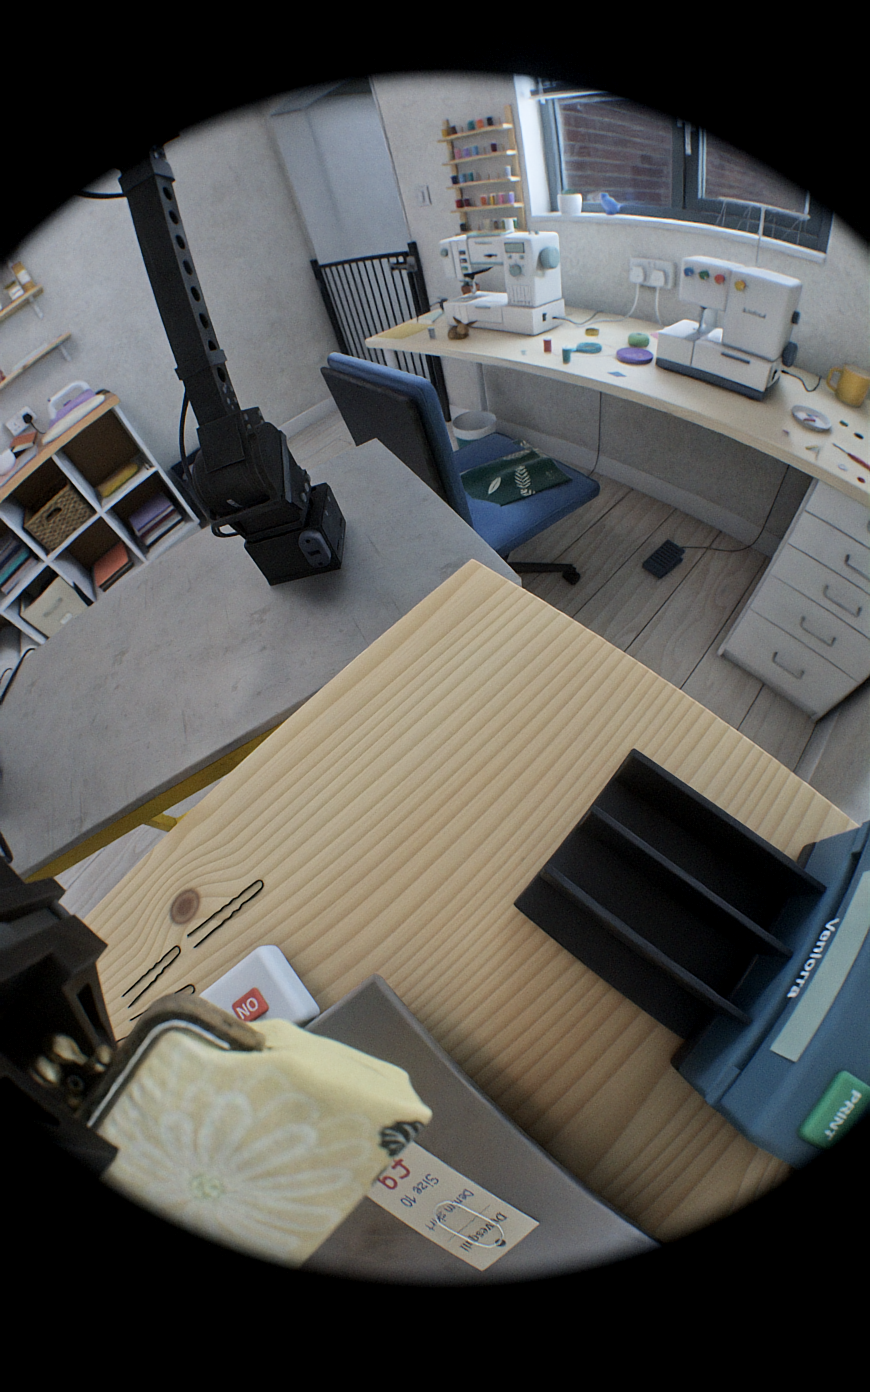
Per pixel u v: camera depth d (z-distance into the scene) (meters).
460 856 0.243
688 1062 0.142
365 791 0.275
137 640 0.500
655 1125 0.144
